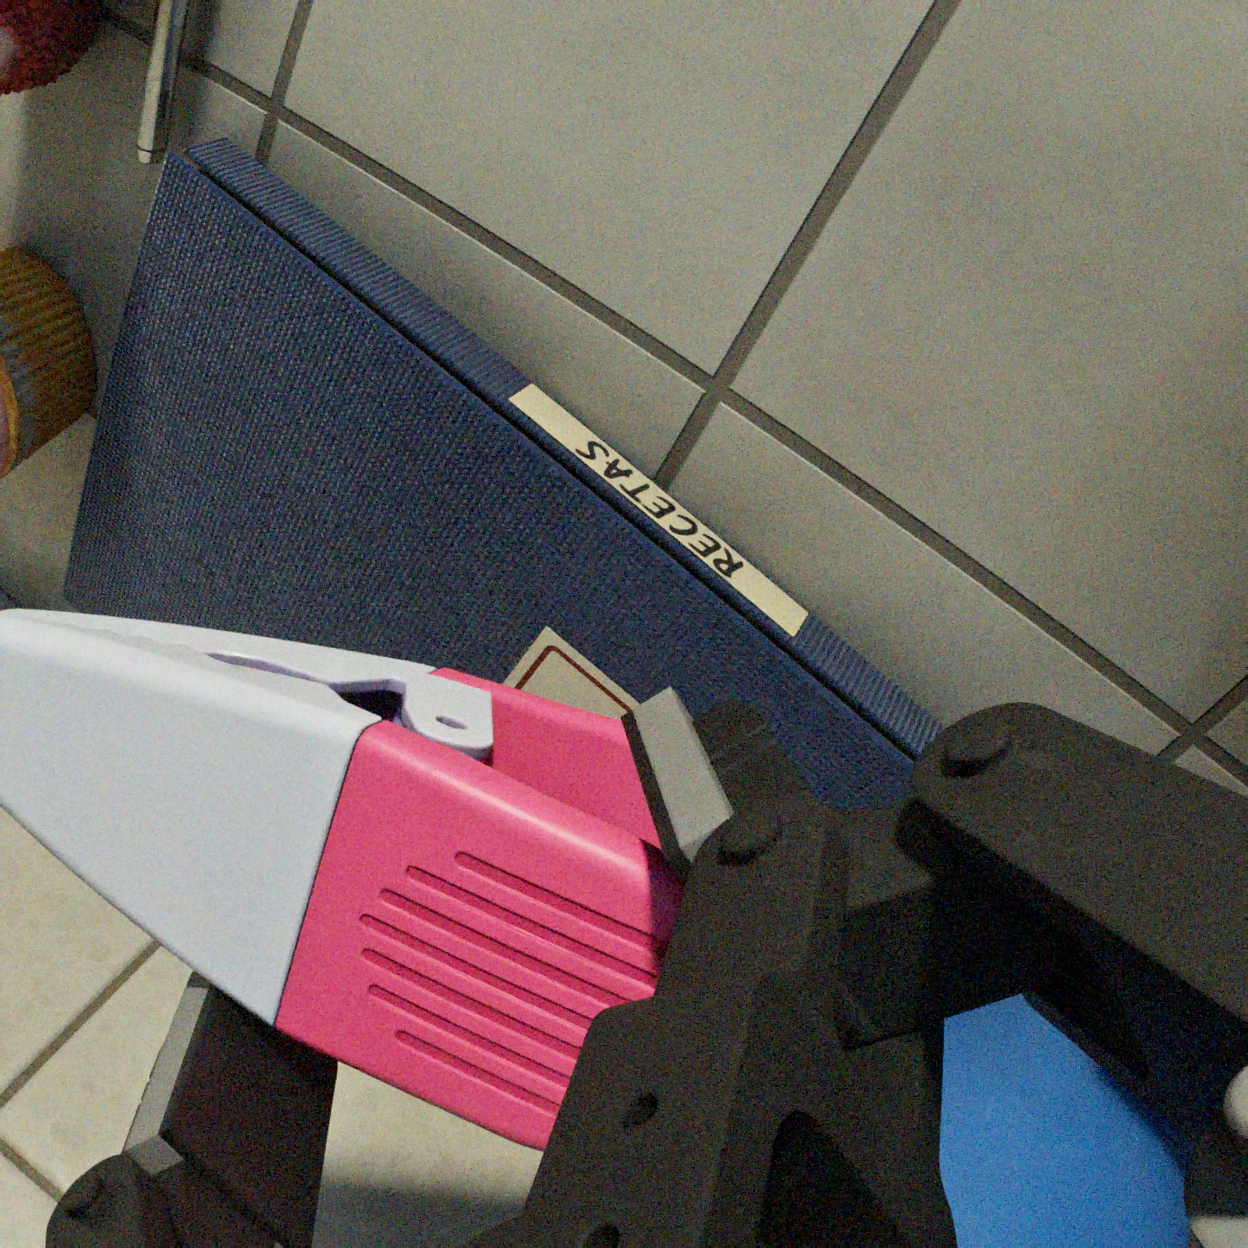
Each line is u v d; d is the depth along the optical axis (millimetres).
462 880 109
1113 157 148
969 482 187
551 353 210
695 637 208
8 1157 246
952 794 77
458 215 203
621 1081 61
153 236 216
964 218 164
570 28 174
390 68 192
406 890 111
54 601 342
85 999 283
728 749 114
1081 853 64
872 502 197
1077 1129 197
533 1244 53
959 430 183
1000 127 154
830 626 215
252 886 115
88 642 120
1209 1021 51
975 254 166
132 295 228
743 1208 52
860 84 160
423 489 219
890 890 79
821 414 193
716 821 94
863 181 168
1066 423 173
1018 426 177
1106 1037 73
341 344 209
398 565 233
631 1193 53
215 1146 101
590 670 223
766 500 206
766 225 179
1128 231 153
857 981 83
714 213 182
